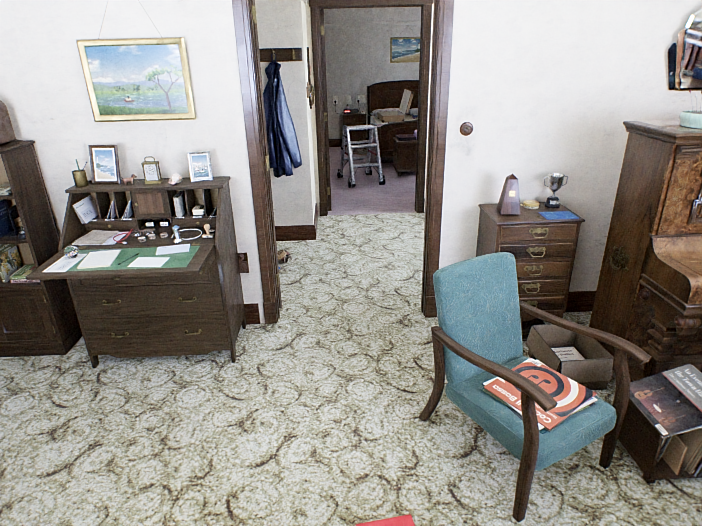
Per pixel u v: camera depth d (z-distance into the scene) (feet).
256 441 7.510
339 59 28.774
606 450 6.774
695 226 7.361
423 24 15.433
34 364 9.543
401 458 7.131
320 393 8.533
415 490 6.607
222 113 9.014
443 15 8.456
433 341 7.044
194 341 9.204
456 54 8.753
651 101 9.211
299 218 15.305
